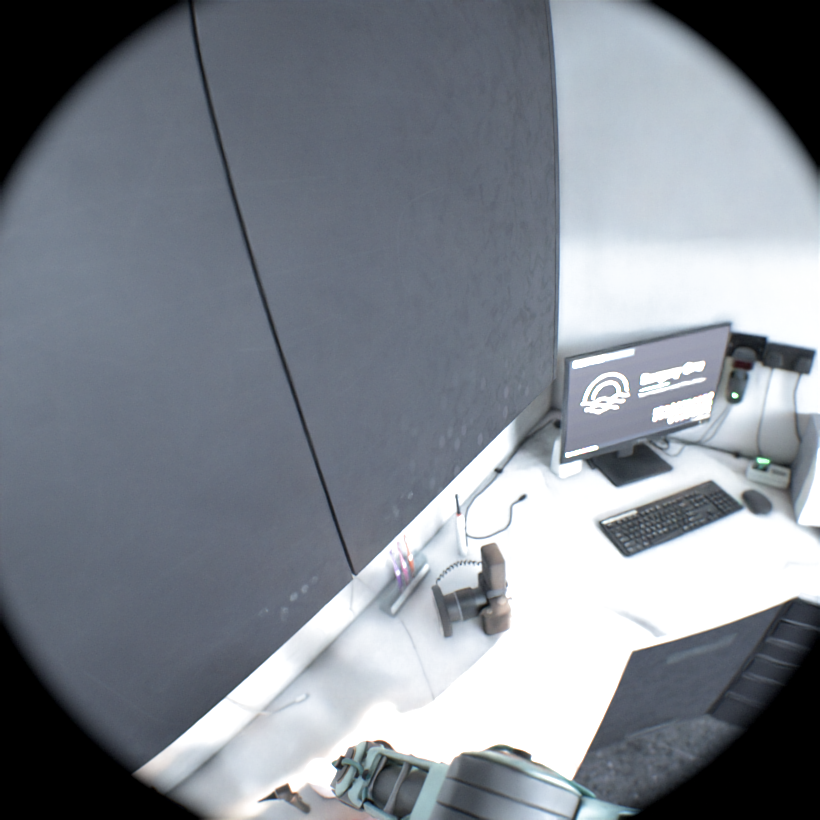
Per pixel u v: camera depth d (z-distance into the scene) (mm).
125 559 251
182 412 263
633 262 1313
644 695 1083
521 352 637
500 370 596
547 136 554
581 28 1057
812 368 1086
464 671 886
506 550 1170
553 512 1270
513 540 1198
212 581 306
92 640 240
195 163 231
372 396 400
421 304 425
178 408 260
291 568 368
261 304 289
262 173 266
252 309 285
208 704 324
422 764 319
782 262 1028
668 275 1259
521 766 238
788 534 1026
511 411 658
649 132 1099
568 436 1233
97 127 185
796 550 974
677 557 1049
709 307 1220
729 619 878
